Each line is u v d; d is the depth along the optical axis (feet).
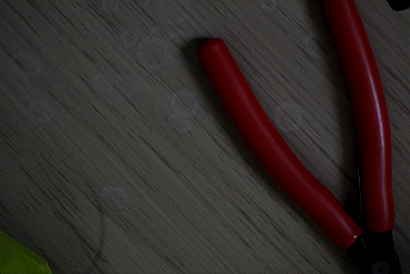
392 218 1.217
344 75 1.229
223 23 1.243
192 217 1.282
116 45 1.268
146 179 1.285
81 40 1.274
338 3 1.184
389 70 1.220
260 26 1.237
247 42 1.242
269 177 1.260
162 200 1.285
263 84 1.246
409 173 1.233
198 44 1.252
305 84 1.238
